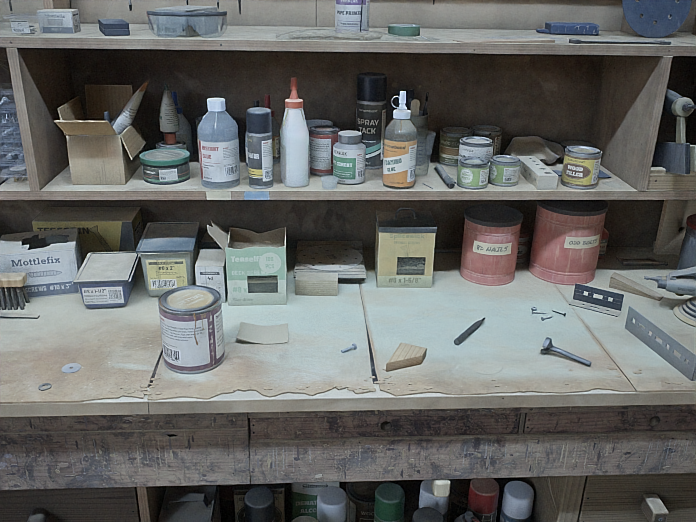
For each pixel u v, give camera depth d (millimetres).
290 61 1553
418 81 1587
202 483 1250
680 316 1425
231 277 1417
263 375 1206
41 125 1359
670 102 1362
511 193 1410
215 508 1457
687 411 1255
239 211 1686
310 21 1532
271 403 1151
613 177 1511
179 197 1373
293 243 1727
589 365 1246
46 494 1288
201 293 1226
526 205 1723
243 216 1692
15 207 1650
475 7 1540
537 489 1510
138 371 1210
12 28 1240
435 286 1547
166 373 1206
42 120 1364
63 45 1248
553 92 1615
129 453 1215
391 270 1521
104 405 1134
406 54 1561
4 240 1471
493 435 1249
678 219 1707
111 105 1471
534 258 1602
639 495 1373
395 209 1707
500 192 1408
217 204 1676
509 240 1520
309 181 1441
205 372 1211
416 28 1370
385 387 1179
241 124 1603
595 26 1455
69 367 1215
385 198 1399
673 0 1423
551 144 1586
